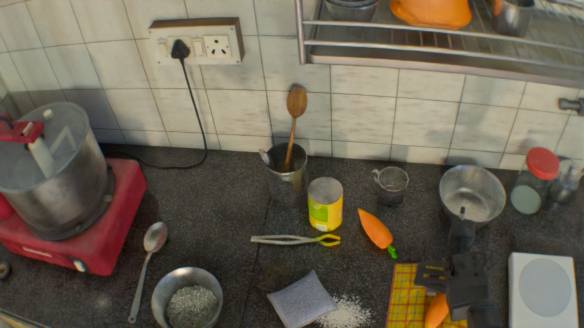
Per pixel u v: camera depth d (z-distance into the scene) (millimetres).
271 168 1063
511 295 812
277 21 884
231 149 1201
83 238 899
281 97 1036
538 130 955
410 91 956
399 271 917
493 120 965
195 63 950
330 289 907
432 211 1012
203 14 897
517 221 962
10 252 1023
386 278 910
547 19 722
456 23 624
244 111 1089
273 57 954
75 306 912
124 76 1063
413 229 985
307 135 1114
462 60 637
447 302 630
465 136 1020
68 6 917
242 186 1117
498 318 556
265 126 1115
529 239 924
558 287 794
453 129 1012
